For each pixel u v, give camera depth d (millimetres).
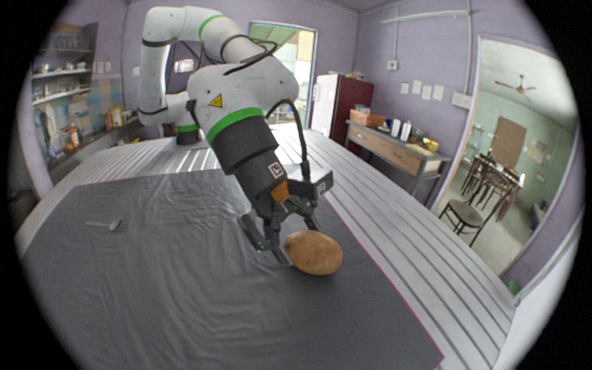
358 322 179
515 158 1957
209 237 297
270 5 1464
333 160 698
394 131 1392
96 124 940
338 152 794
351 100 1909
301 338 160
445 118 1140
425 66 1181
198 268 233
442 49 923
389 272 256
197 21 314
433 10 777
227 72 212
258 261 268
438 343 116
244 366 116
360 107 1695
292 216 380
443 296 190
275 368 119
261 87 263
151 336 108
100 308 93
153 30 246
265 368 118
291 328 173
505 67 954
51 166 274
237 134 212
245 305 195
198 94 210
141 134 1735
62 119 427
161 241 259
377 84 1906
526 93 945
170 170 506
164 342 110
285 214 256
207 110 210
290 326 175
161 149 674
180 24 289
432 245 307
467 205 1065
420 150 1049
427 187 1440
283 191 223
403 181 1753
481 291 166
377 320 178
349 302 210
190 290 195
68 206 217
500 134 2345
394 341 143
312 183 175
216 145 221
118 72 1124
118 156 579
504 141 2252
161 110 529
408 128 1245
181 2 1040
